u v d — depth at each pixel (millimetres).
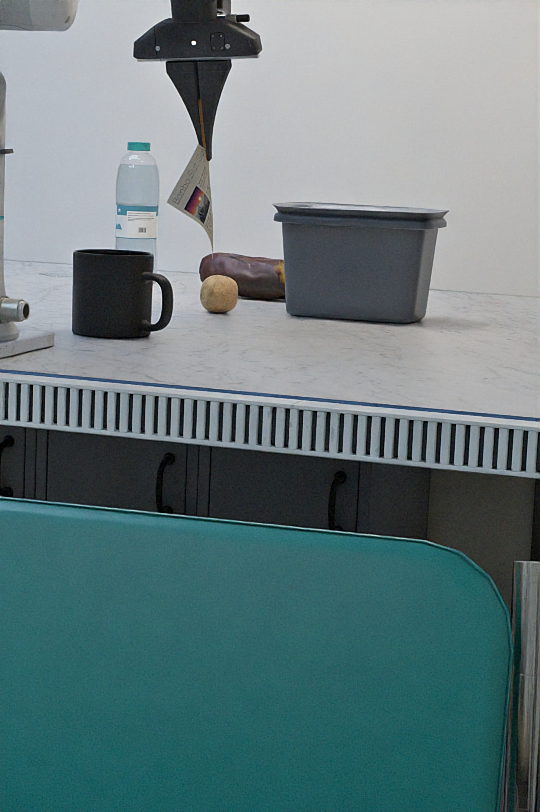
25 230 3031
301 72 2846
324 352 1992
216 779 1152
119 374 1755
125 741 1169
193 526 1170
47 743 1183
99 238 2991
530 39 2728
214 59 2231
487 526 3325
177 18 2204
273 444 1650
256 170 2891
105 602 1178
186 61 2236
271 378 1772
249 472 3049
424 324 2322
